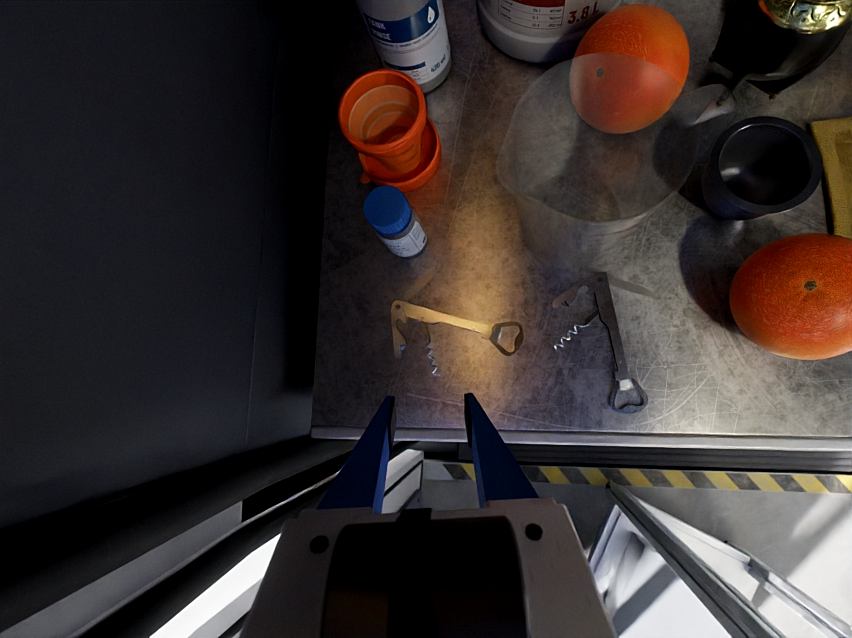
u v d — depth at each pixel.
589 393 0.387
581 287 0.402
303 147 0.487
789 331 0.308
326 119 0.550
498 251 0.417
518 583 0.109
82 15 0.210
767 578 0.999
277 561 0.136
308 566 0.134
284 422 0.441
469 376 0.402
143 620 0.236
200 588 0.286
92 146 0.216
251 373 0.386
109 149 0.227
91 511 0.206
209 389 0.320
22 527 0.183
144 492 0.241
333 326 0.426
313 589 0.127
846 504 1.183
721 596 0.585
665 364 0.383
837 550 1.170
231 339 0.351
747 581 1.053
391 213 0.343
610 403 0.380
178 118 0.282
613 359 0.389
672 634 0.968
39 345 0.190
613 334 0.385
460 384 0.402
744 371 0.375
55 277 0.197
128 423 0.242
